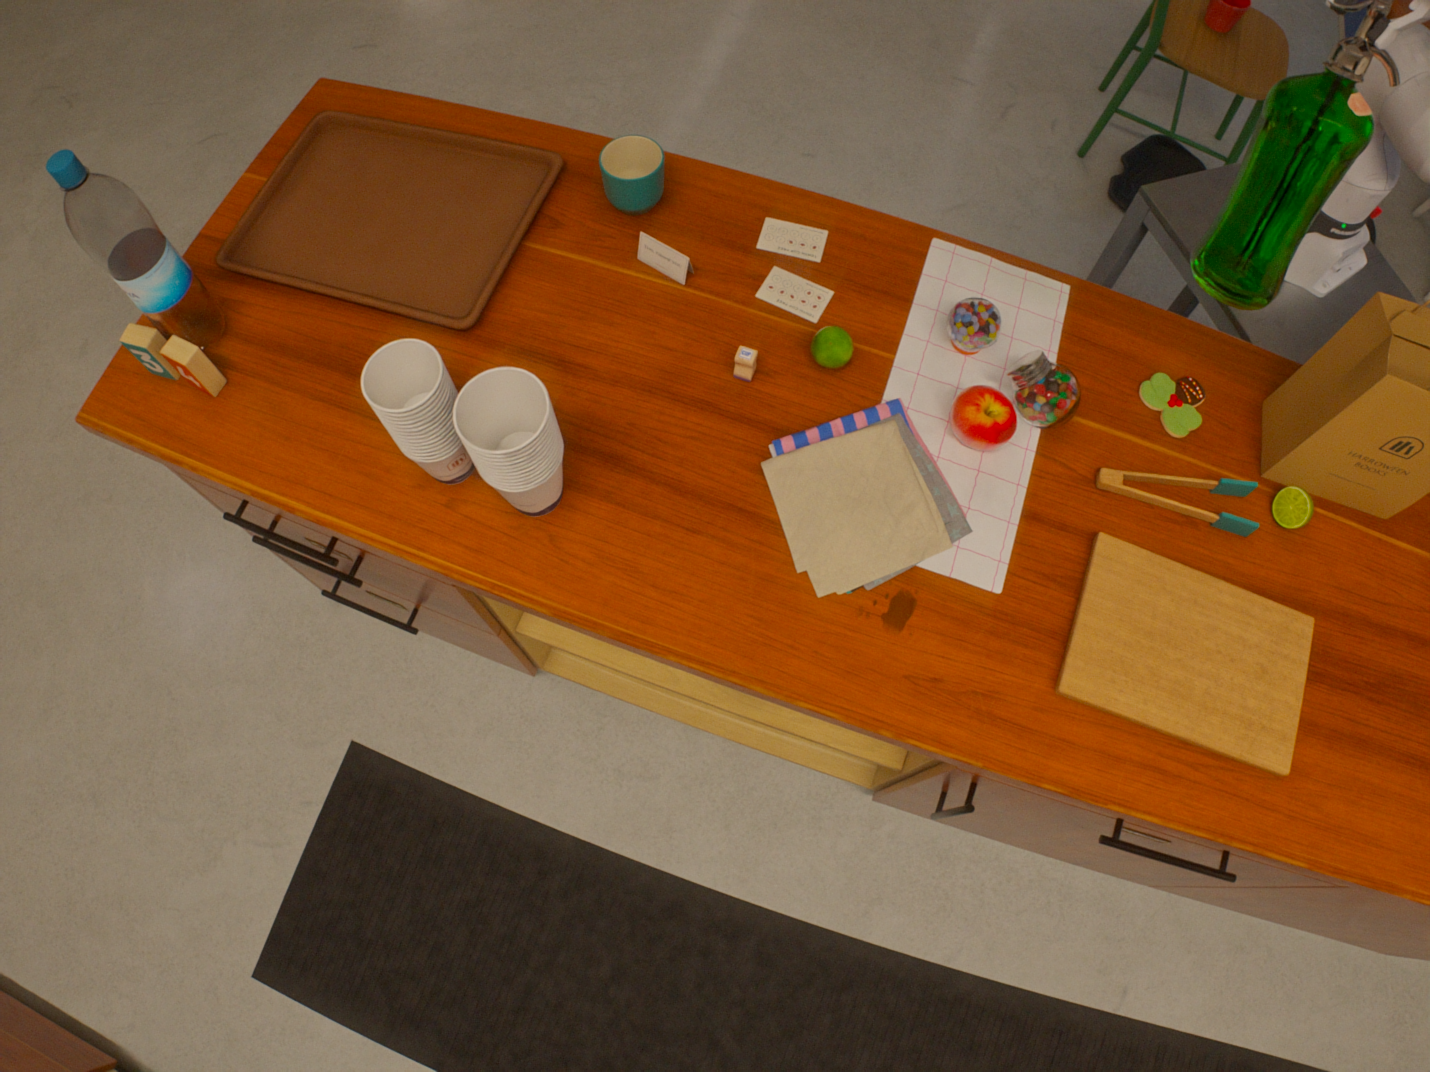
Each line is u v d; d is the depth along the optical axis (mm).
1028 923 1667
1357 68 593
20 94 2563
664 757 1792
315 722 1801
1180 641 930
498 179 1180
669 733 1811
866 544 972
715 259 1132
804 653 942
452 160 1195
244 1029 1553
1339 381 896
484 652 1685
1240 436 1050
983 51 2601
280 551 1243
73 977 1569
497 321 1094
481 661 1860
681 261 1090
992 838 1615
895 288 1120
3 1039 1313
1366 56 586
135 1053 1520
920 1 2691
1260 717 897
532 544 984
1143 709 902
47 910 1618
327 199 1170
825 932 1663
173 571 1921
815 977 1626
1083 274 2266
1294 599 968
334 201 1168
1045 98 2526
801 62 2553
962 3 2696
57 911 1619
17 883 1636
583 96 2485
